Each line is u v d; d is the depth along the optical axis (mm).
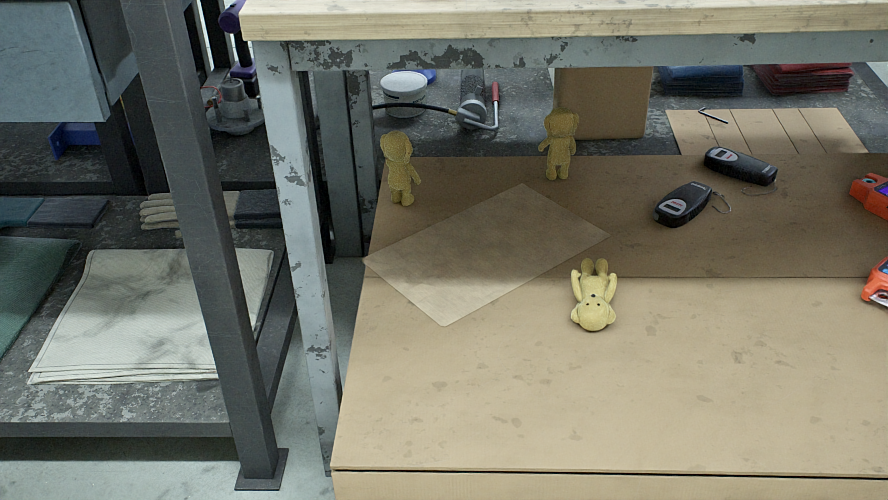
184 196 1080
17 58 983
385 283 1449
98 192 1941
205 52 2411
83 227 1766
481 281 1443
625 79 1915
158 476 1426
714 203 1614
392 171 1599
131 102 1799
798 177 1678
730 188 1654
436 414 1206
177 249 1650
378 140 2040
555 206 1620
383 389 1248
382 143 1579
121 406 1365
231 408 1308
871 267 1445
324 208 1852
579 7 898
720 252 1491
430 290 1428
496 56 967
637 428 1175
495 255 1501
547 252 1504
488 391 1239
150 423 1337
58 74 993
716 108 2117
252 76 2225
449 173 1731
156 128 1023
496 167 1745
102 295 1566
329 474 1407
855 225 1543
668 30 907
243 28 923
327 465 1394
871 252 1478
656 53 958
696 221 1568
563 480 1137
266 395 1374
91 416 1350
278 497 1384
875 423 1172
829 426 1169
